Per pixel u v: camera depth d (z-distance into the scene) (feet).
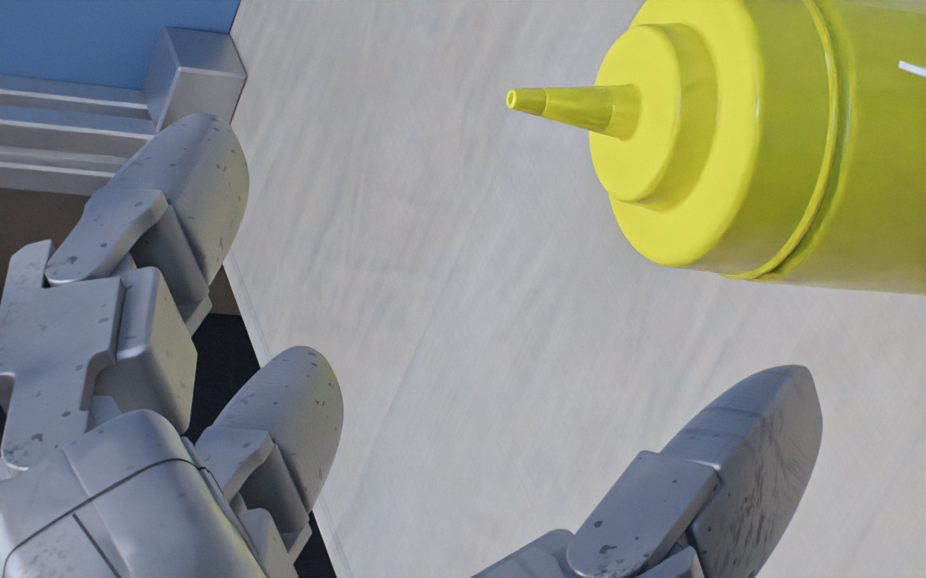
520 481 3.183
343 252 3.711
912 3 1.913
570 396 3.086
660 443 2.895
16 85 4.080
